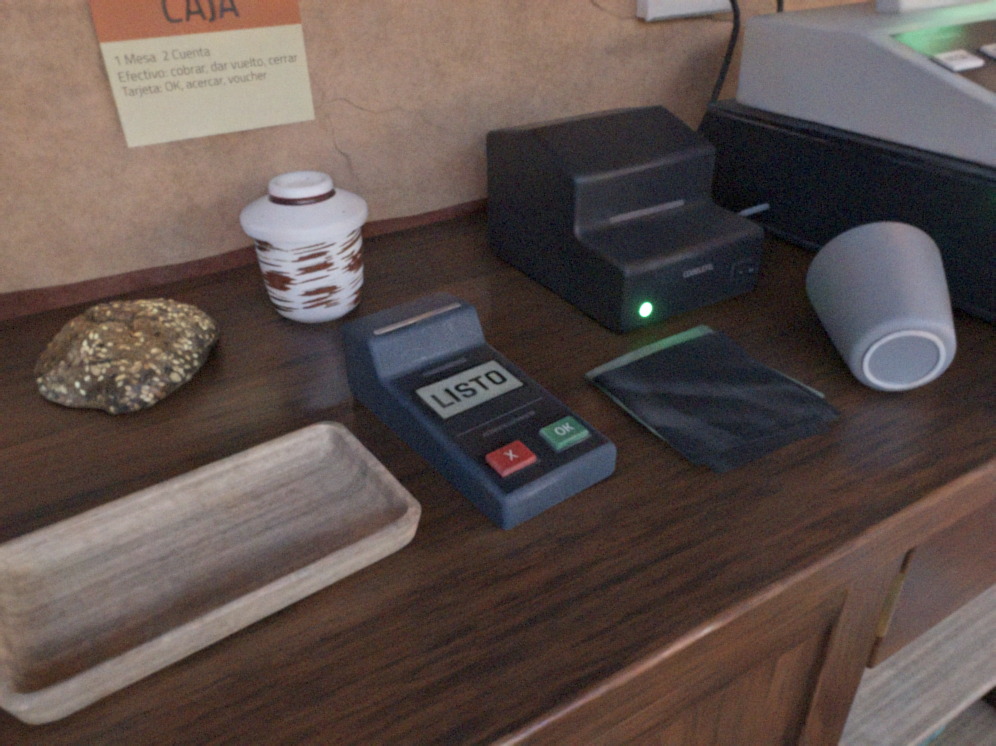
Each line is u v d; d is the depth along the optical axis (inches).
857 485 16.44
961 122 21.57
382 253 27.70
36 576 14.37
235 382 20.49
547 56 29.72
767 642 16.34
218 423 18.90
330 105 26.27
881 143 23.55
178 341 20.22
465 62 28.10
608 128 23.52
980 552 21.04
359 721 11.98
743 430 17.64
